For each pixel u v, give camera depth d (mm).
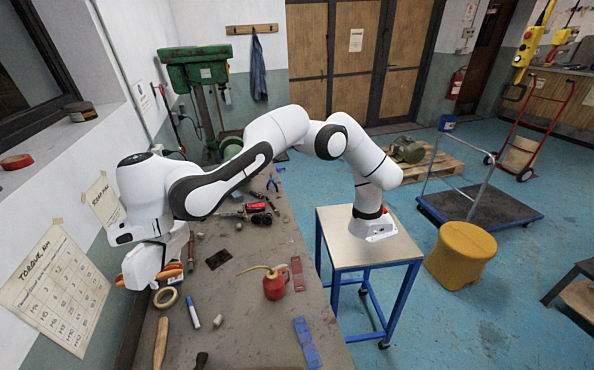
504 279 1856
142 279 519
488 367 1401
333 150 653
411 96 4436
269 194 1422
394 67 4053
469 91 4613
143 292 865
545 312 1640
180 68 1700
